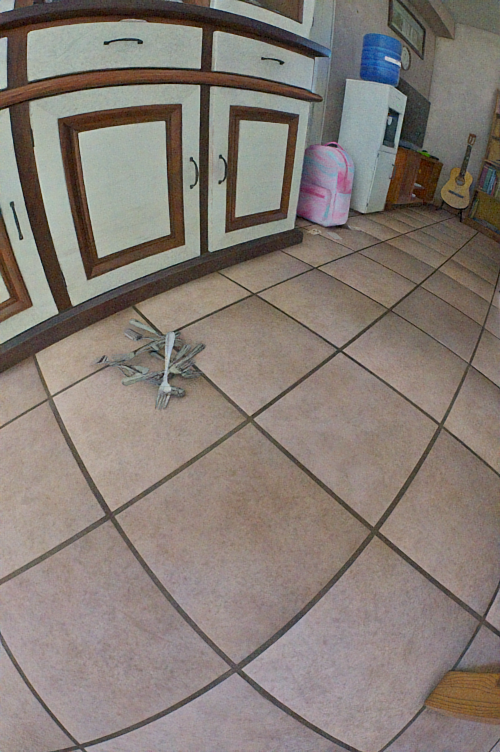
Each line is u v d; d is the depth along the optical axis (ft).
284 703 0.810
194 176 2.464
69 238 2.048
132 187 2.154
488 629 0.895
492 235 7.012
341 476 1.751
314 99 2.560
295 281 3.342
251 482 1.715
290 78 2.211
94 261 2.365
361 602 1.201
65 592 1.141
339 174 4.071
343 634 1.080
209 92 1.964
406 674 0.839
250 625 1.138
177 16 1.171
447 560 1.305
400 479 1.724
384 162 4.931
